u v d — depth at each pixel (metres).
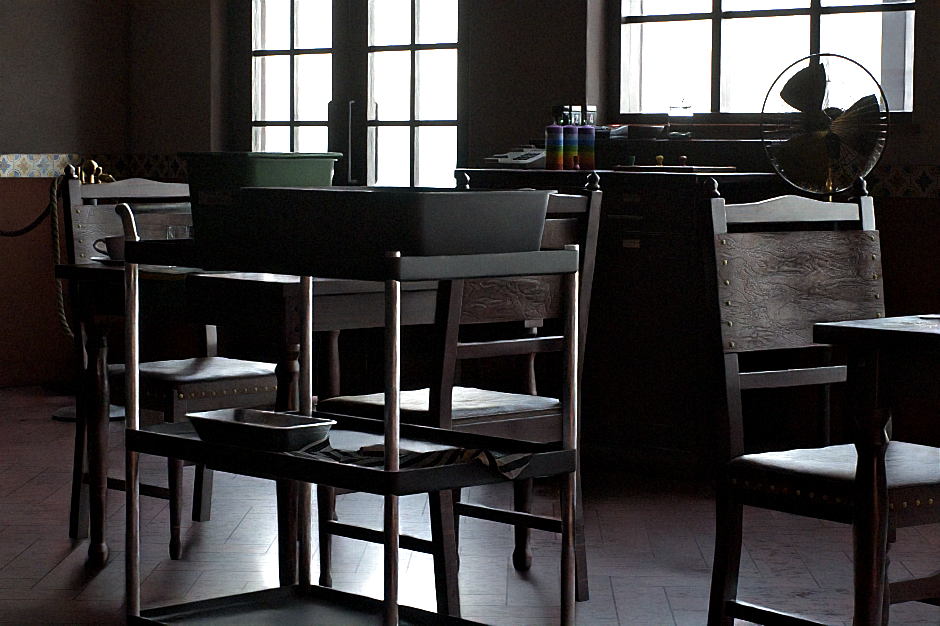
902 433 7.092
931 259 6.982
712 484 7.042
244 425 4.012
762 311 4.390
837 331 3.847
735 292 4.337
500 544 5.957
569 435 3.946
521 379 5.549
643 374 7.203
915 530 6.221
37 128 9.723
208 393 5.723
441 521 4.933
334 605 4.415
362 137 9.037
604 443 7.367
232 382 5.775
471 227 3.772
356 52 9.044
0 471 7.210
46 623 4.939
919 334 3.726
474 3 8.407
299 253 3.797
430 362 8.809
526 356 5.545
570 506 3.955
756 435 7.286
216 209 4.154
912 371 3.808
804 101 6.680
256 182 4.094
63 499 6.654
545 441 5.166
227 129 9.678
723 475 4.322
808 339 4.463
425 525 6.245
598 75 8.056
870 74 6.546
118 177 10.026
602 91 8.075
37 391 9.528
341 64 9.114
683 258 7.057
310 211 3.856
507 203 3.820
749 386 4.356
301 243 3.887
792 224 7.370
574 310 3.931
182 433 4.288
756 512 6.508
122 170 10.034
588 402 7.394
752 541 6.029
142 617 4.186
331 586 5.256
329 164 4.207
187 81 9.721
